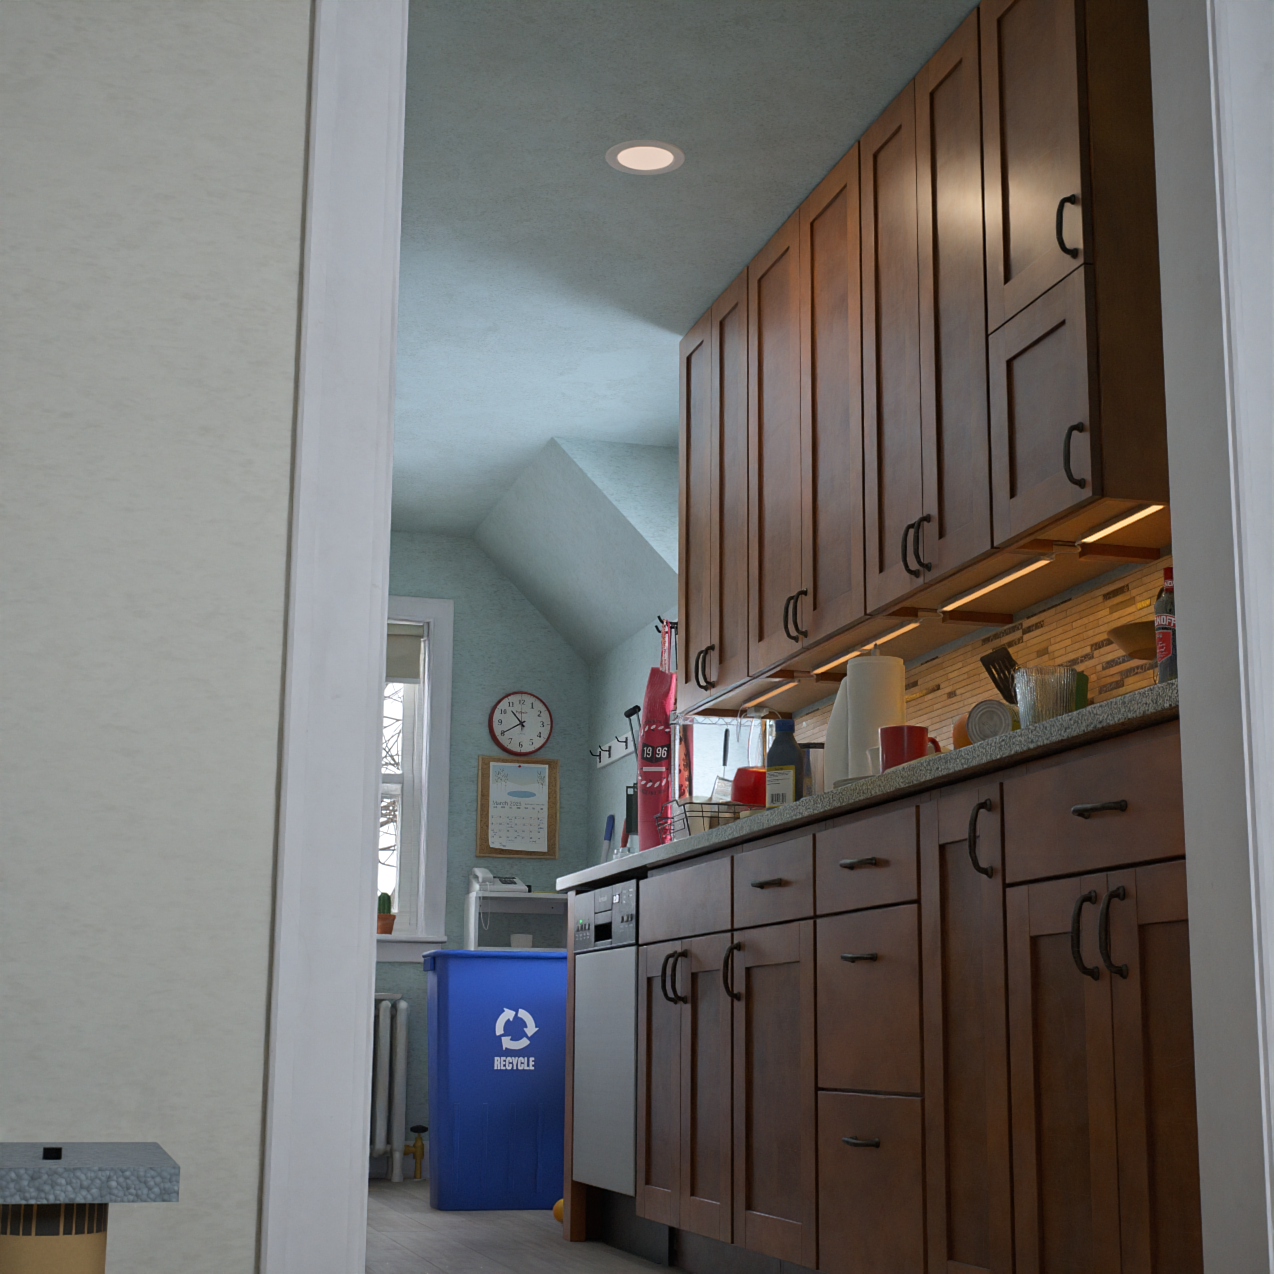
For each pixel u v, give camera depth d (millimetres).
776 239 4955
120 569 1810
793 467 4729
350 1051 1773
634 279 5314
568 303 5491
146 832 1773
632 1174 4596
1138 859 2500
